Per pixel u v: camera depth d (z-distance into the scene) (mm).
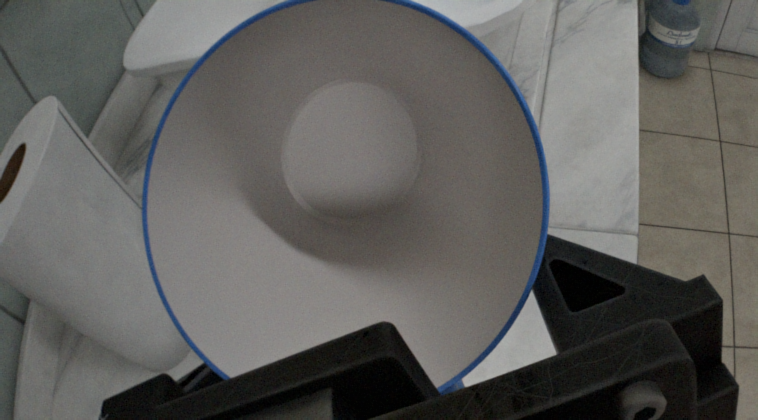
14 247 118
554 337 98
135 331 248
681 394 65
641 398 58
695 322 98
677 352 60
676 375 61
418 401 75
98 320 209
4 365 188
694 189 1500
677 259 1399
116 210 215
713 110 1643
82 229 177
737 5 1572
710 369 108
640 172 1509
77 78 286
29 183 122
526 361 346
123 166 384
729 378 105
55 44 226
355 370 67
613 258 112
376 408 73
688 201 1480
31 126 137
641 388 59
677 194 1487
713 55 1767
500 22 285
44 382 248
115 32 332
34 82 209
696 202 1481
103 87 341
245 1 435
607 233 393
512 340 351
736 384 103
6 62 151
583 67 464
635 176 416
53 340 274
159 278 77
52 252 151
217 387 68
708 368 109
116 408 67
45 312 263
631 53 478
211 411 64
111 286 213
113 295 216
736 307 1352
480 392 60
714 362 109
